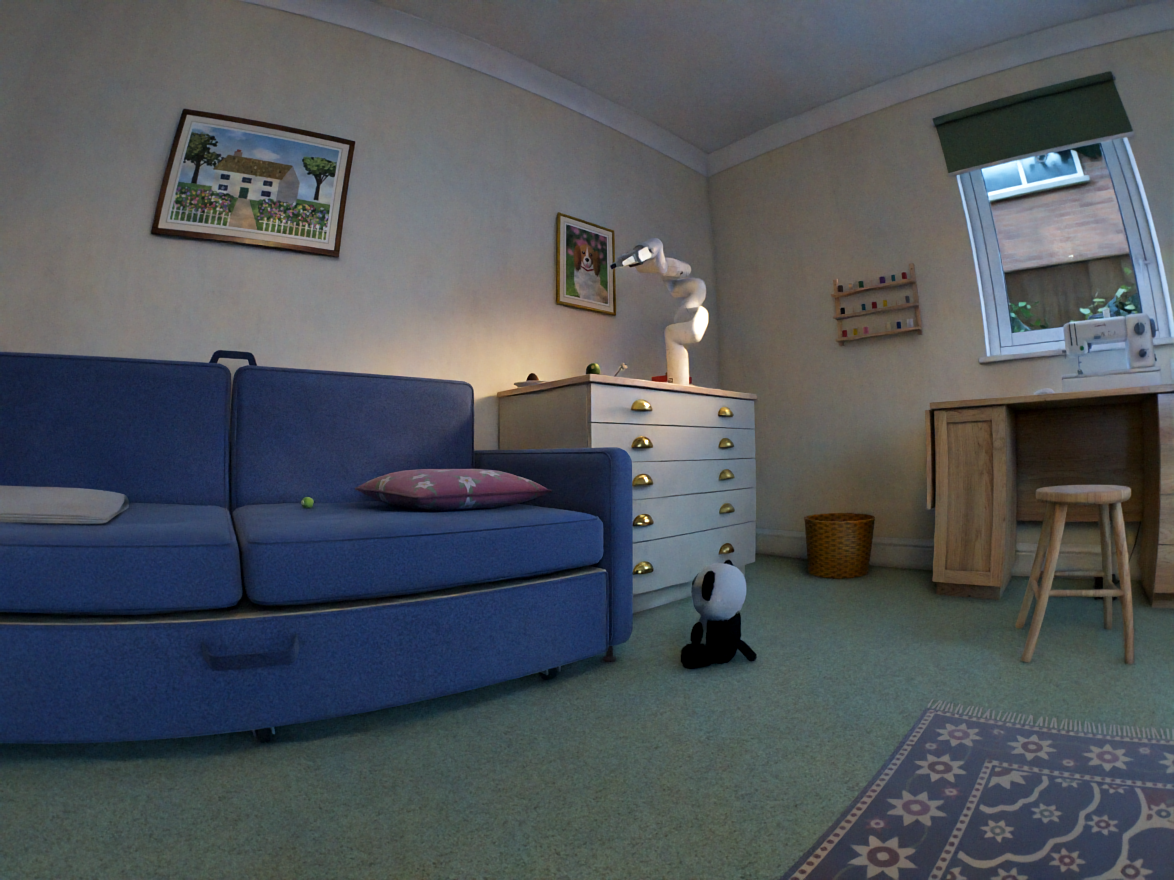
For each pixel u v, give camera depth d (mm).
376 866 536
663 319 2874
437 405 1791
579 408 1754
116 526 727
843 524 2155
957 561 1650
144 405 1177
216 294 1487
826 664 1251
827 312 2621
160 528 754
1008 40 1613
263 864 485
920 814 575
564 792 766
